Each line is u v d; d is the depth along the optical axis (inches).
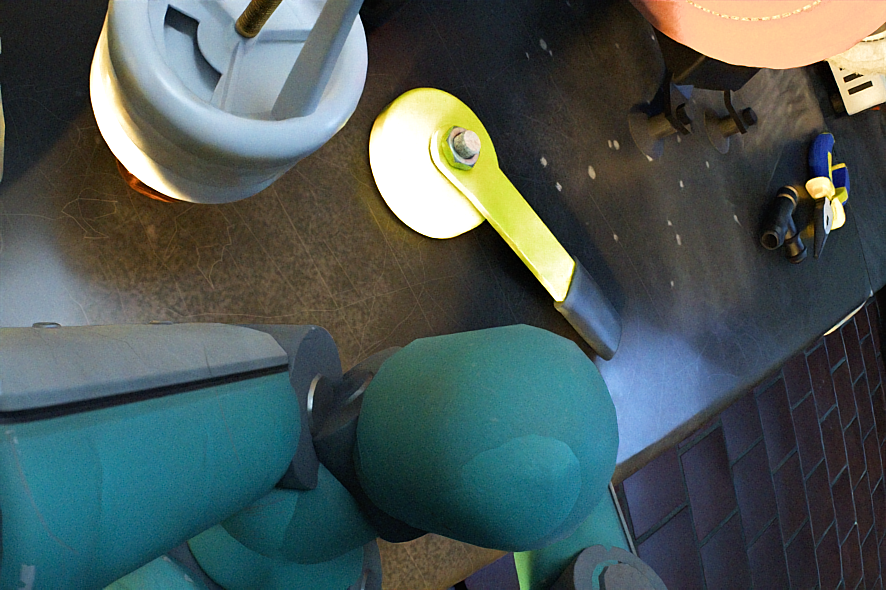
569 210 10.91
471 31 10.38
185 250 6.72
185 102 4.30
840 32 7.67
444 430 2.13
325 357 2.92
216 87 4.87
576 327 9.89
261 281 7.21
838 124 23.96
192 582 2.95
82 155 6.17
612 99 12.60
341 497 2.80
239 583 3.00
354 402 2.81
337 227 8.00
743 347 13.93
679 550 62.50
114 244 6.23
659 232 12.59
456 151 8.48
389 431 2.39
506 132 10.34
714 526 67.44
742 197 15.58
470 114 9.23
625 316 11.27
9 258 5.52
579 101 11.84
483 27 10.60
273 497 2.74
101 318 6.00
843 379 102.86
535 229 9.48
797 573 79.16
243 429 2.08
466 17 10.39
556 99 11.40
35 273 5.66
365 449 2.55
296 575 2.98
